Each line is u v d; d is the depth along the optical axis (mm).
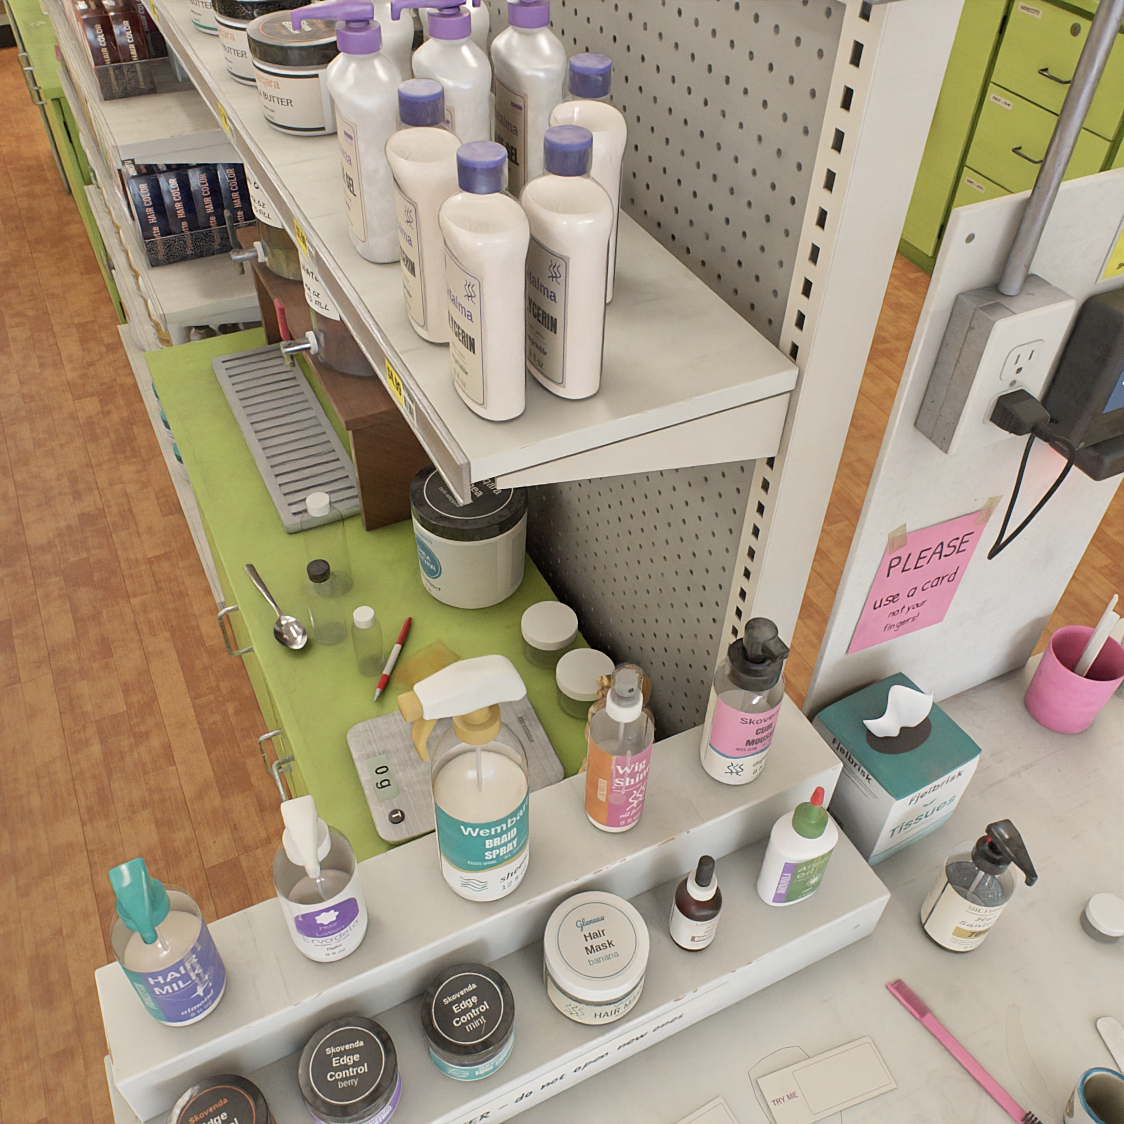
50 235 3722
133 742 2211
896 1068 908
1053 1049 922
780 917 922
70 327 3313
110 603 2489
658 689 1293
